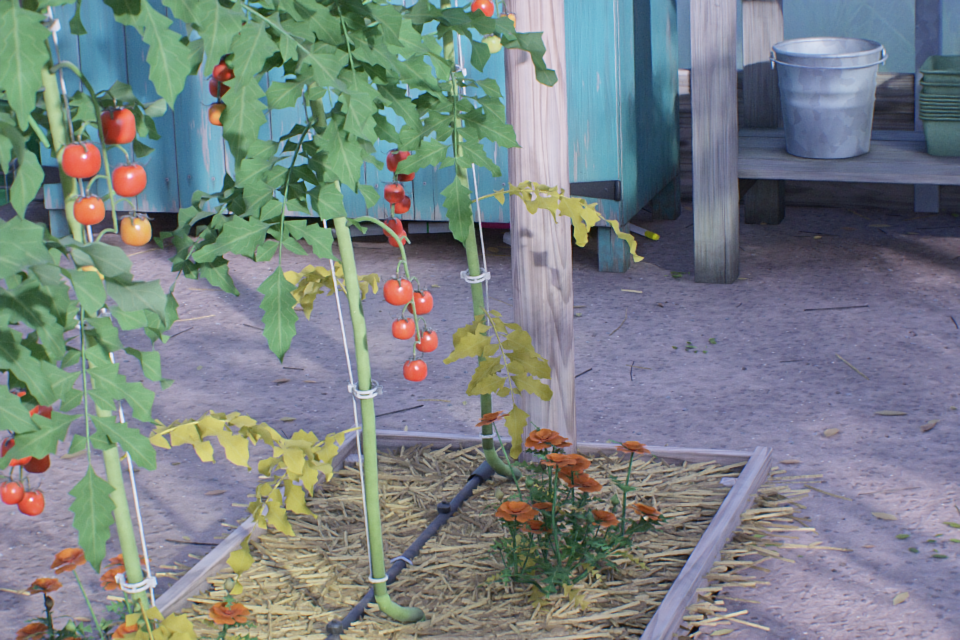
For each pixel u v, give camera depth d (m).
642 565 2.870
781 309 4.226
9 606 3.023
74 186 1.942
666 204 4.903
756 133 4.725
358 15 2.207
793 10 7.014
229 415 2.161
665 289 4.385
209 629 2.785
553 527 2.753
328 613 2.802
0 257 1.538
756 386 3.793
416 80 2.784
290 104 2.196
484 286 4.456
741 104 4.960
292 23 2.142
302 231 2.258
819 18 6.994
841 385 3.780
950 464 3.403
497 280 4.494
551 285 3.227
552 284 3.227
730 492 3.120
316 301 4.397
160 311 1.718
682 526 3.069
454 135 2.777
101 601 3.029
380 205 4.601
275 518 2.479
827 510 3.245
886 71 4.905
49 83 1.898
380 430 3.455
